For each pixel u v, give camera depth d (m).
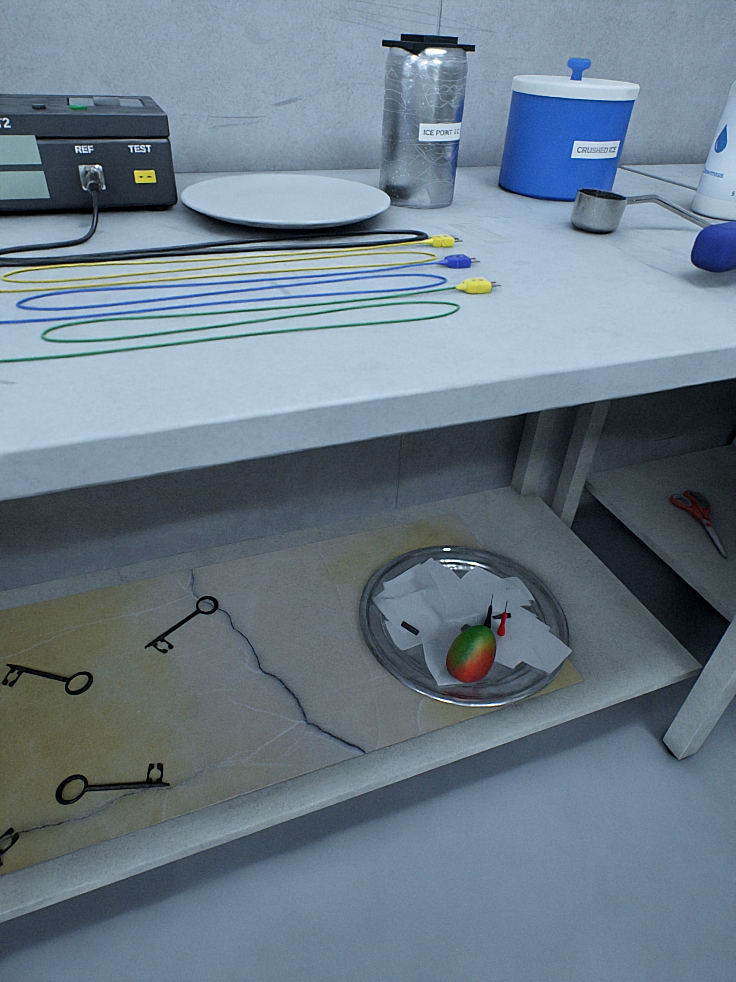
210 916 0.841
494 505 1.316
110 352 0.385
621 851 0.933
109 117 0.594
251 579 1.108
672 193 0.866
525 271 0.554
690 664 1.005
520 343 0.426
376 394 0.359
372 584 1.086
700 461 1.491
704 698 0.962
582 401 0.420
